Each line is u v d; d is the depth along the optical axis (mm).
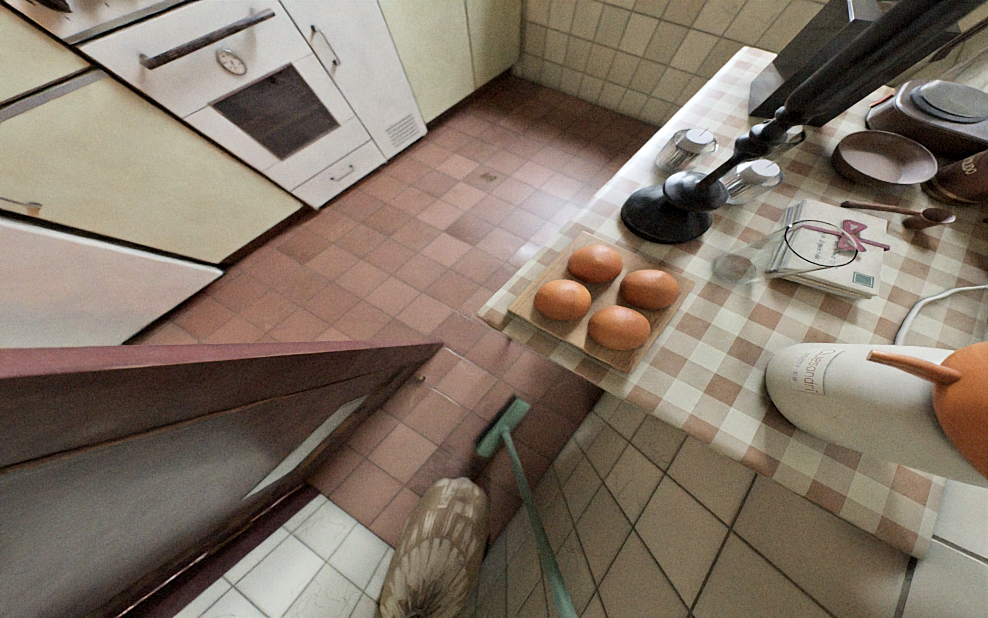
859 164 383
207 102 694
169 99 643
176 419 226
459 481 812
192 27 596
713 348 289
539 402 945
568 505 653
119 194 698
